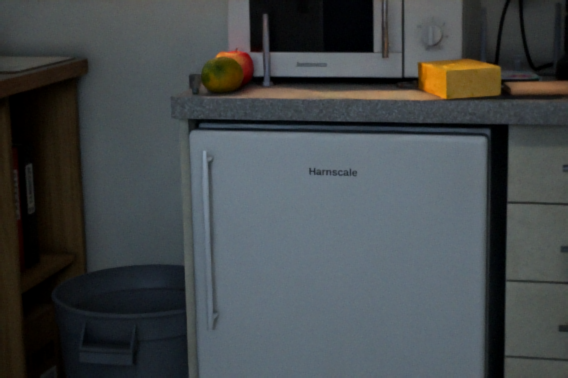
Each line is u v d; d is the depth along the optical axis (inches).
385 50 90.18
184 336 102.07
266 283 89.86
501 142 96.22
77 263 118.94
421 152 85.05
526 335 87.01
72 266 119.14
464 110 83.25
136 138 115.96
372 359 89.05
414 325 87.74
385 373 89.03
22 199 112.28
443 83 83.89
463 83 83.58
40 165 117.77
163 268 115.02
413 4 90.71
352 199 86.96
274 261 89.36
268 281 89.79
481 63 86.48
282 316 90.09
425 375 88.31
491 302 91.45
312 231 88.18
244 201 88.98
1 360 107.22
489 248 88.16
